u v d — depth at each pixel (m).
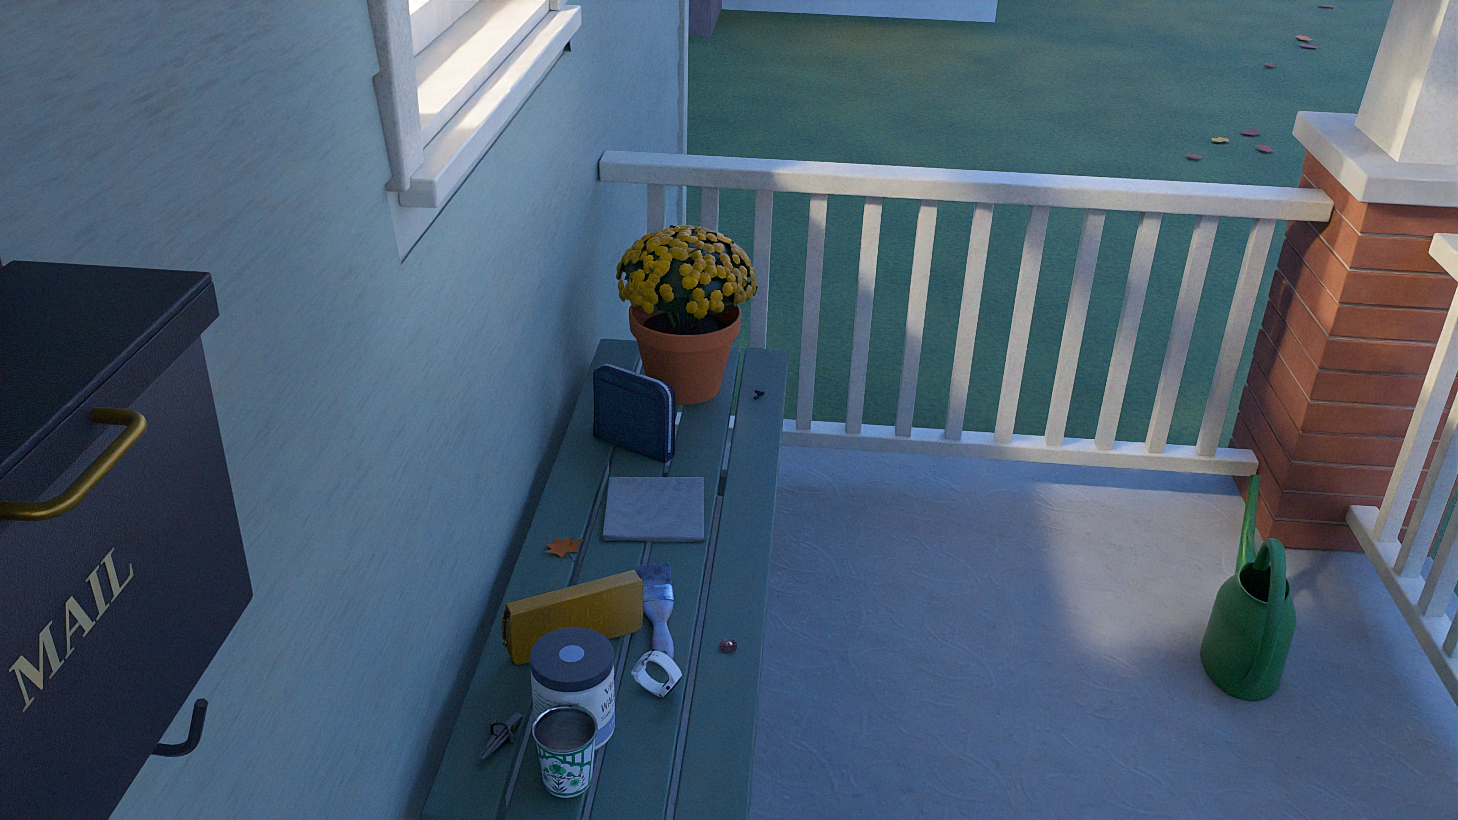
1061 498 2.974
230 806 1.079
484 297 1.802
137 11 0.845
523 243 2.018
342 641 1.318
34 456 0.557
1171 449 2.927
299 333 1.155
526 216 2.039
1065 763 2.238
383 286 1.362
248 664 1.093
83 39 0.785
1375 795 2.194
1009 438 2.922
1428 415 2.475
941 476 3.041
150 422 0.672
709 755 1.633
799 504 2.919
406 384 1.485
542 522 2.072
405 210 1.459
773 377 2.528
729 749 1.643
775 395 2.464
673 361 2.353
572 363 2.539
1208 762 2.250
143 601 0.677
